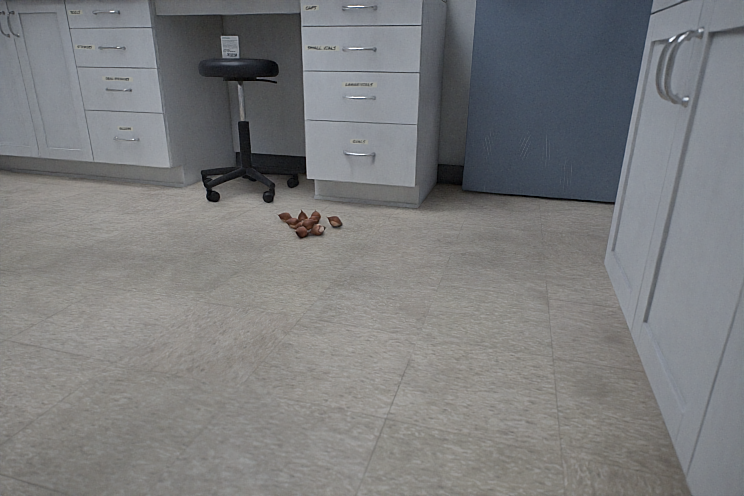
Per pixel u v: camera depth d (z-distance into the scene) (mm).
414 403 955
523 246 1773
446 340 1172
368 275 1521
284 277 1501
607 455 834
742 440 512
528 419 916
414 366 1071
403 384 1011
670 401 728
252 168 2407
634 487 771
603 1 2055
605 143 2229
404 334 1196
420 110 2039
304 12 1996
